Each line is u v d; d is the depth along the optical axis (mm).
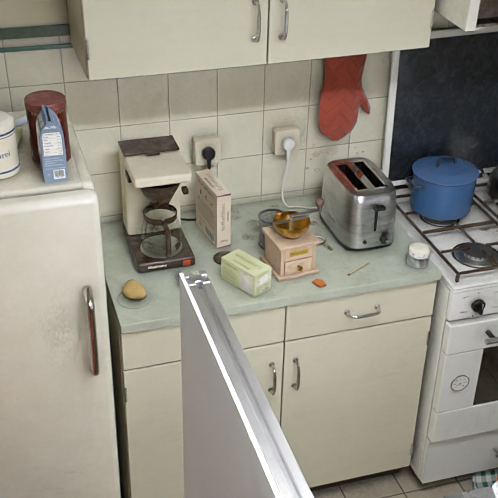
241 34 2372
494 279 2695
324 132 2896
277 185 3004
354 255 2745
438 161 2894
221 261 2596
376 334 2752
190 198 2929
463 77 2921
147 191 2537
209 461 1546
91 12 2227
